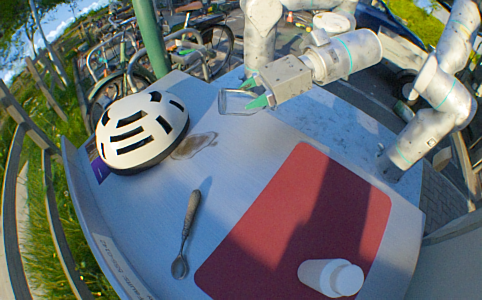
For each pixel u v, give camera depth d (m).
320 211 0.316
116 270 0.181
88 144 0.393
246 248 0.277
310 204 0.325
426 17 5.105
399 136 0.452
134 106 0.311
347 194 0.335
